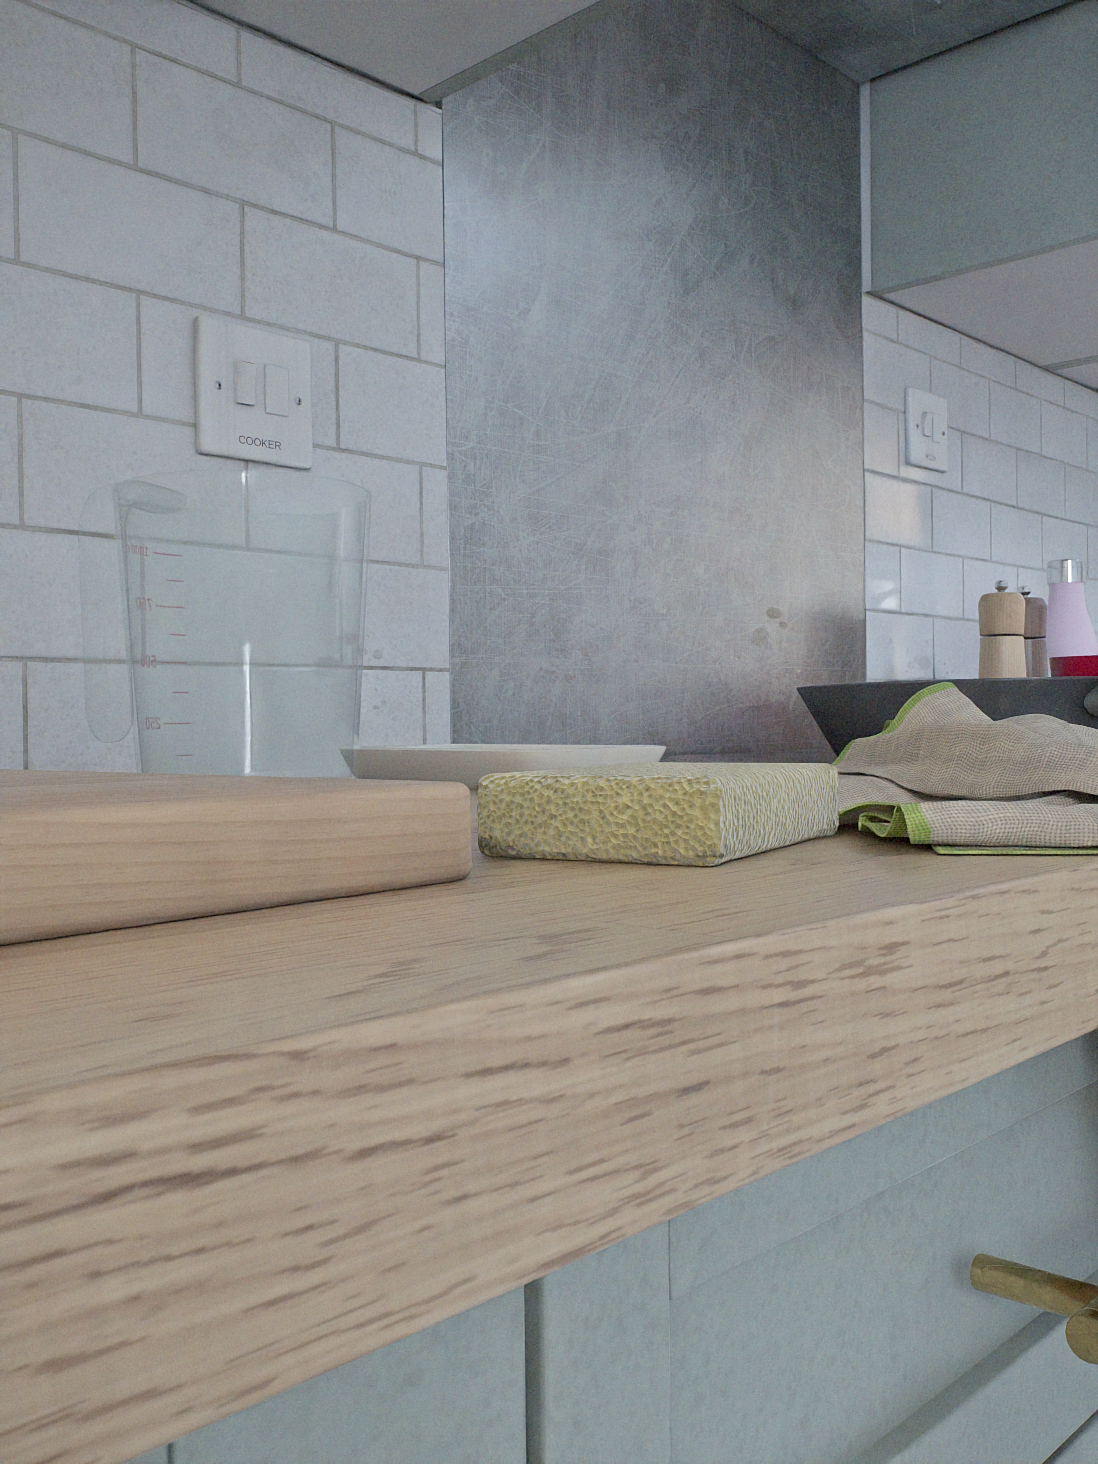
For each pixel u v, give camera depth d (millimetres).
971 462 1603
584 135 1102
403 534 961
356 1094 157
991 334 1590
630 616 1144
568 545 1087
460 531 1001
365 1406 209
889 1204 342
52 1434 130
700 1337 284
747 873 307
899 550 1478
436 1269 166
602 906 256
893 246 1407
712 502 1229
